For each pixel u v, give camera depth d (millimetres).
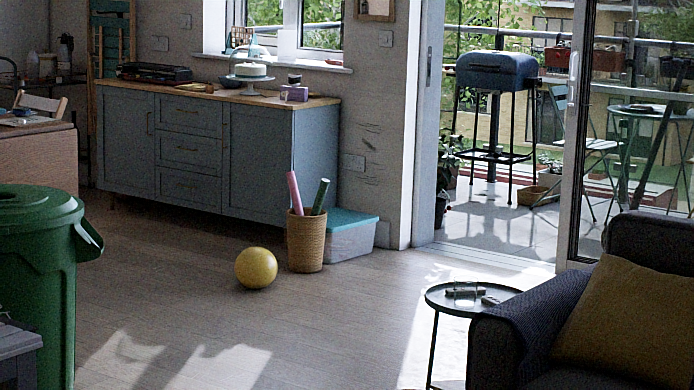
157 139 6671
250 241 6430
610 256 3578
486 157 7837
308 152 6223
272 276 5499
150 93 6647
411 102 6208
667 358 3218
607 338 3322
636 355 3259
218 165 6424
